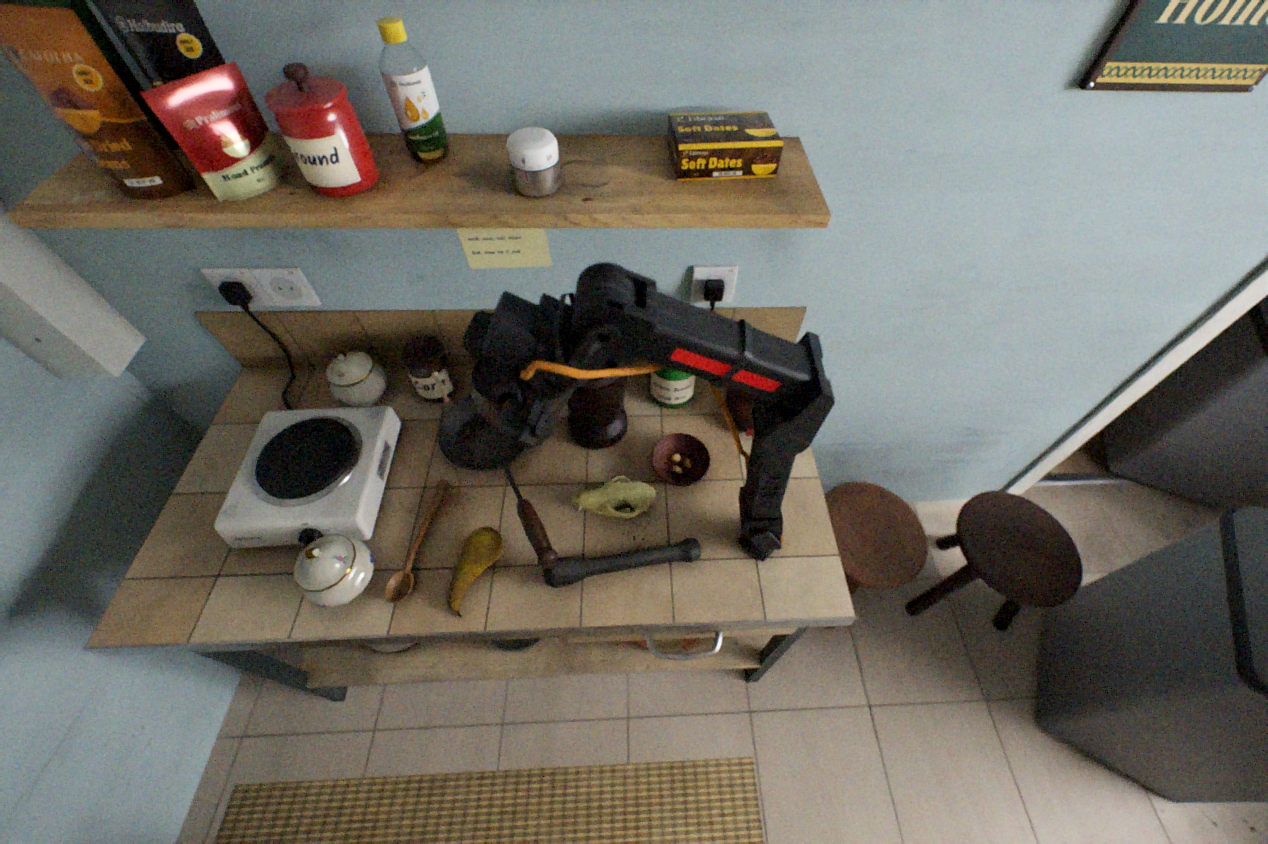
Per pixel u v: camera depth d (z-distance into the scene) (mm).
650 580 854
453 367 1112
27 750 903
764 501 725
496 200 645
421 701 1371
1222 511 1781
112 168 593
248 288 929
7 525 880
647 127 749
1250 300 1062
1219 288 1051
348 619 803
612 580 852
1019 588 1235
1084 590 1411
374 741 1315
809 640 1491
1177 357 1197
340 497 848
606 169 696
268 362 1083
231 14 623
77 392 994
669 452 989
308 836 1198
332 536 795
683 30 657
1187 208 898
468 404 1021
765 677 1430
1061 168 829
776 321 1057
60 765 954
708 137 664
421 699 1373
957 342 1143
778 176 699
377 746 1309
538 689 1396
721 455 1001
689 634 921
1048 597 1224
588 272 470
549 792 1261
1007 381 1262
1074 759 1339
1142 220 914
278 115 568
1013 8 655
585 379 510
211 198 629
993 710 1400
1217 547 1065
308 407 1038
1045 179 843
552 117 732
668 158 718
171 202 621
